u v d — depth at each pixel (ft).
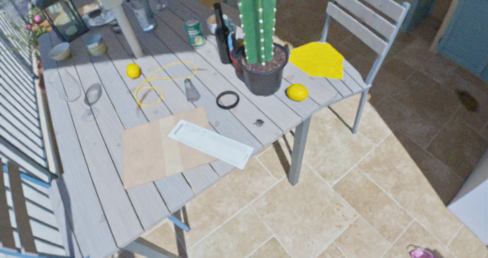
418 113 5.173
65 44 3.641
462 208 3.617
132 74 3.019
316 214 4.217
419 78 5.766
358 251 3.777
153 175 2.260
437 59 6.092
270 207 4.384
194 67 3.130
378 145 4.851
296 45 6.994
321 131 5.201
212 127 2.534
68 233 2.958
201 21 3.772
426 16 7.290
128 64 3.341
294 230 4.106
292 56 4.449
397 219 3.976
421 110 5.210
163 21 3.928
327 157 4.831
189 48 3.386
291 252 3.907
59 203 3.227
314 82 2.739
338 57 4.298
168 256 3.148
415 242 3.713
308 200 4.378
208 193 4.672
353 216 4.109
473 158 4.384
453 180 4.204
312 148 4.987
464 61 5.556
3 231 2.024
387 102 5.449
